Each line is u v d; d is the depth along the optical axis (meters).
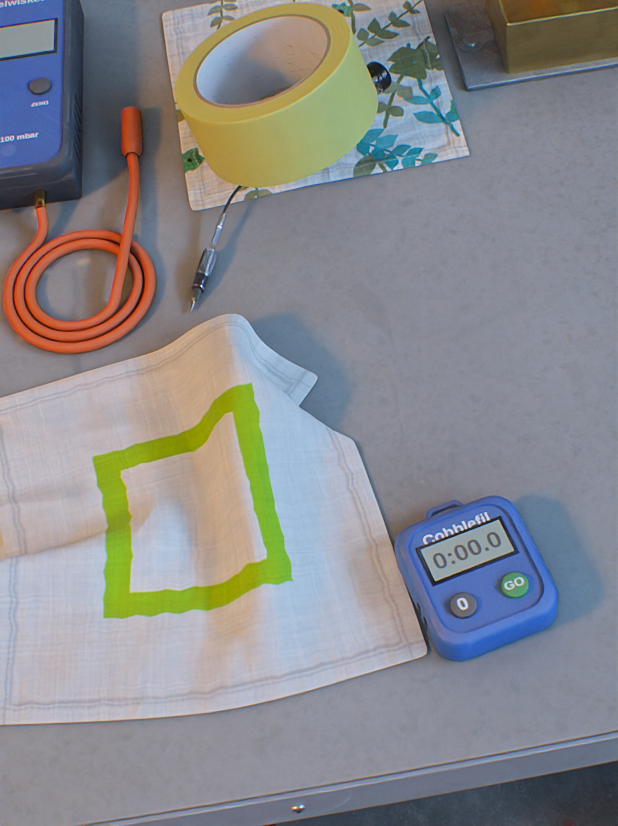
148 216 0.936
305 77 0.880
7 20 0.992
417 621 0.784
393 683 0.770
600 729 0.747
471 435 0.837
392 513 0.818
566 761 0.760
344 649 0.780
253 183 0.910
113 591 0.806
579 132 0.936
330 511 0.820
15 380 0.885
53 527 0.832
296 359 0.873
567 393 0.844
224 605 0.797
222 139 0.891
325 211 0.924
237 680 0.774
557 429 0.834
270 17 0.931
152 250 0.922
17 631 0.801
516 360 0.858
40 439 0.861
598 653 0.767
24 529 0.833
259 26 0.934
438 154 0.936
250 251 0.915
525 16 0.928
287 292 0.897
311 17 0.917
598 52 0.954
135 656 0.789
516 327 0.869
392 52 0.983
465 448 0.834
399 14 0.999
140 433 0.856
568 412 0.838
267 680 0.773
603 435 0.829
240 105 0.884
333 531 0.814
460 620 0.763
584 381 0.847
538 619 0.762
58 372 0.885
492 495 0.818
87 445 0.856
